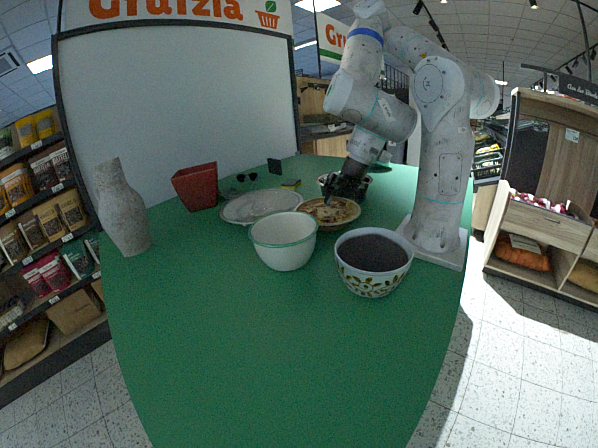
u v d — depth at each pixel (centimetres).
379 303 37.8
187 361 29.3
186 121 100.7
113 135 74.4
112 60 60.1
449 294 36.6
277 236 56.9
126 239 53.9
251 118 131.6
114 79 64.9
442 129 35.2
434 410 63.6
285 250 43.1
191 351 31.0
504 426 45.3
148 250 61.1
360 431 19.4
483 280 122.3
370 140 53.2
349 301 39.1
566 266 80.2
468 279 126.3
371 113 41.3
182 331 34.7
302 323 35.8
